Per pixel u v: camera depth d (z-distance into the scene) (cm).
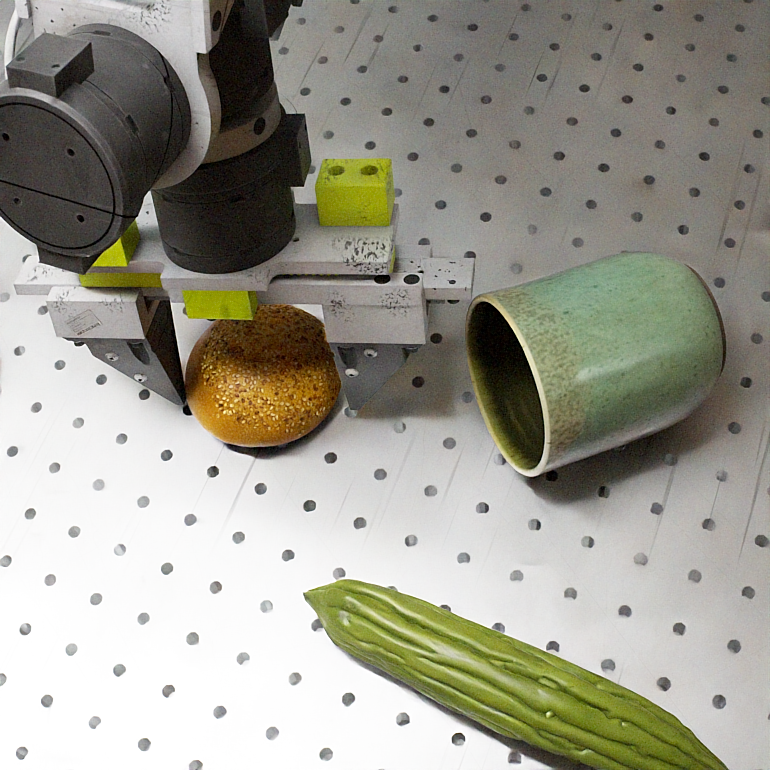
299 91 70.7
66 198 39.2
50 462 59.4
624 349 51.2
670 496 55.9
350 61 71.6
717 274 62.0
